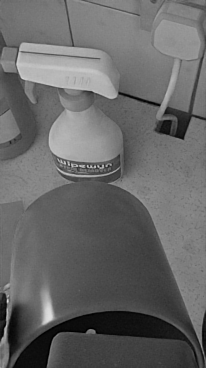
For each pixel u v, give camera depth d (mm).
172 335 230
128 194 259
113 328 266
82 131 478
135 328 258
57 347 102
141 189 587
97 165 530
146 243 220
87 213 228
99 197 242
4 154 594
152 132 616
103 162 524
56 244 212
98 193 246
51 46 400
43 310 181
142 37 519
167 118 582
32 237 229
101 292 179
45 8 538
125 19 503
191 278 544
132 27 510
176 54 415
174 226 567
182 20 377
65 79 405
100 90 415
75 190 248
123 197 251
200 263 549
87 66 393
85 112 455
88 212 229
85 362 98
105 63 399
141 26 442
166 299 188
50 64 393
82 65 393
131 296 179
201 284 541
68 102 432
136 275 192
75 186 252
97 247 204
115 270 191
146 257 208
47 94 646
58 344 104
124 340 107
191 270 547
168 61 540
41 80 411
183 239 561
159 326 244
